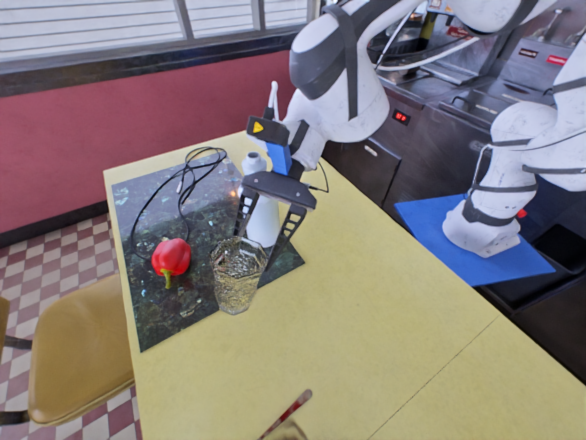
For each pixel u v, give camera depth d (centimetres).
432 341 48.1
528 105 55.9
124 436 108.4
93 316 78.5
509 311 135.5
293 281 56.2
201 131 192.1
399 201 168.6
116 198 73.1
